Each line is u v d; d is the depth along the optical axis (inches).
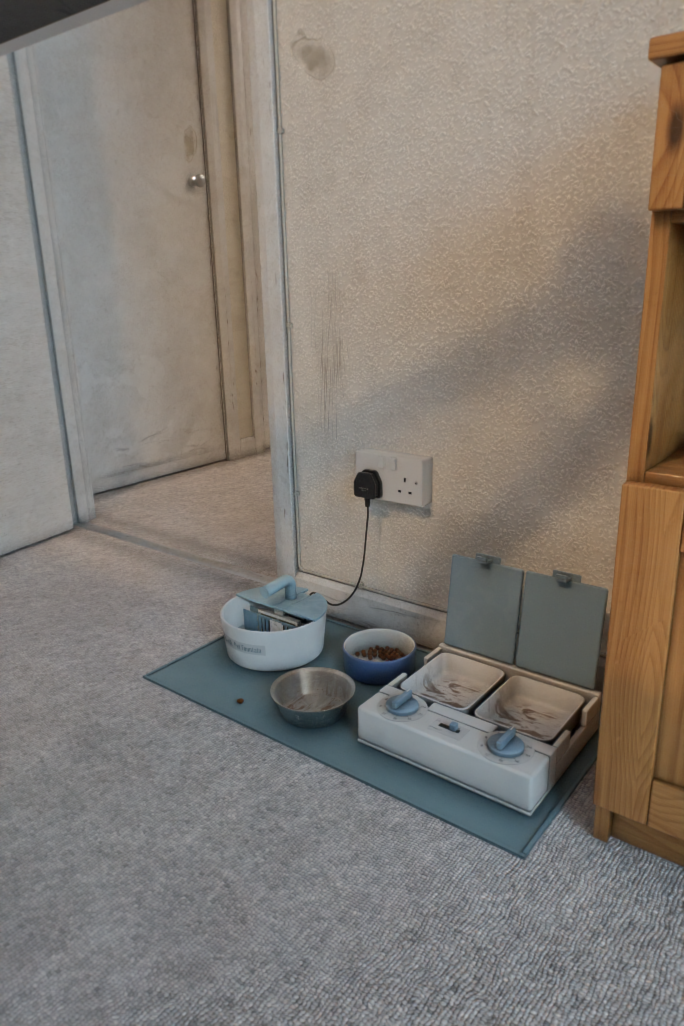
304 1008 27.62
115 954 30.06
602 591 42.02
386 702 42.38
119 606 62.89
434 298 47.67
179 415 105.33
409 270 48.28
